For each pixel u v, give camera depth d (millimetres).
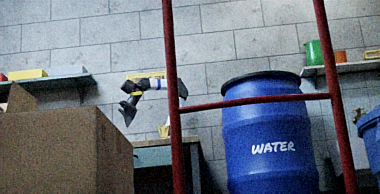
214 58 3003
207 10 3105
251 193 2287
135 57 3046
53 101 3000
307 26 3020
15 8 3218
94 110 880
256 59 2981
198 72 2984
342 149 955
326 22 1039
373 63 2789
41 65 3079
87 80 2928
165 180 2649
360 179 2712
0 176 857
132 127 2911
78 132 870
